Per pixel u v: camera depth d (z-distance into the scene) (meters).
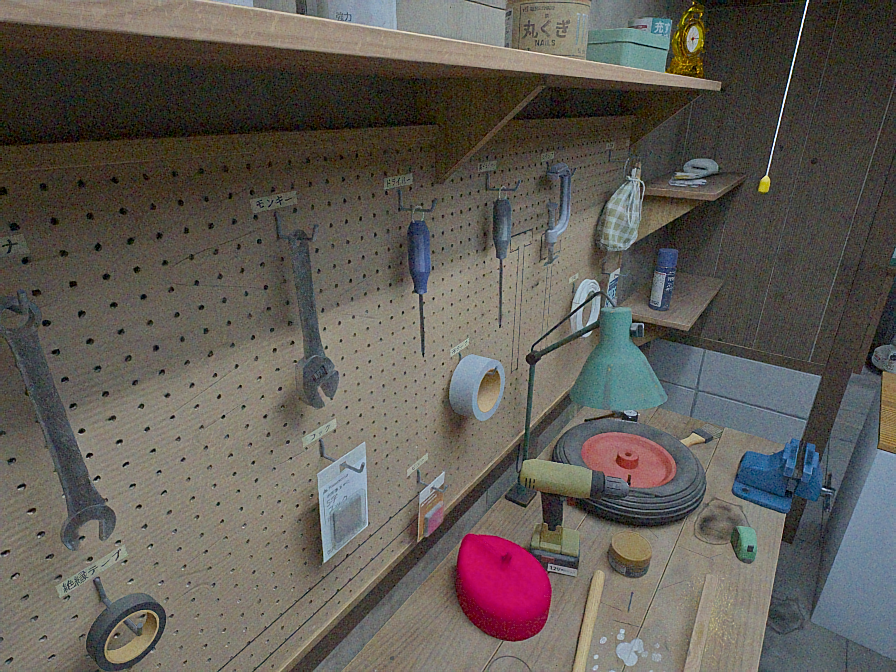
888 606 1.786
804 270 1.952
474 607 0.995
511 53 0.523
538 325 1.207
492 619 0.973
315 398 0.614
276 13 0.312
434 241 0.806
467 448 1.060
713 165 1.782
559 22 0.660
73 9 0.233
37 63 0.400
